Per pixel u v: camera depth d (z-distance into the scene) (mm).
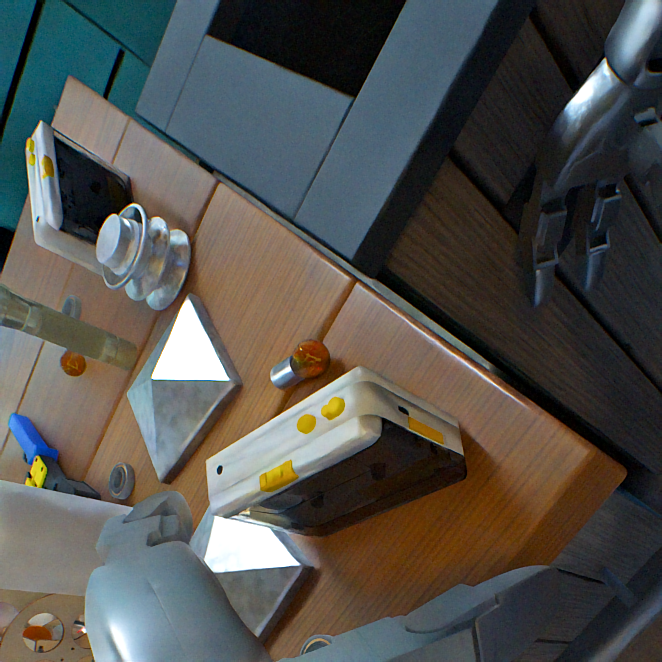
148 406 487
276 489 298
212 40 659
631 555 1069
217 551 411
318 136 536
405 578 338
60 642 479
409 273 544
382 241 499
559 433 287
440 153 475
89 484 588
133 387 518
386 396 270
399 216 492
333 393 270
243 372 447
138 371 545
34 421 684
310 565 382
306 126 547
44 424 666
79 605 486
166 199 536
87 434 598
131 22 1746
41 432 669
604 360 784
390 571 345
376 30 792
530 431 297
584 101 438
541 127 517
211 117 648
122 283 488
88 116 656
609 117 435
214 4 662
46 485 600
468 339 738
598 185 512
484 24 432
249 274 451
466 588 188
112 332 582
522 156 526
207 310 483
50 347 672
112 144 614
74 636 514
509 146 513
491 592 182
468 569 313
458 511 319
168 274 508
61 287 667
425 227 522
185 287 506
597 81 430
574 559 951
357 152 503
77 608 485
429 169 479
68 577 435
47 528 414
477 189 527
